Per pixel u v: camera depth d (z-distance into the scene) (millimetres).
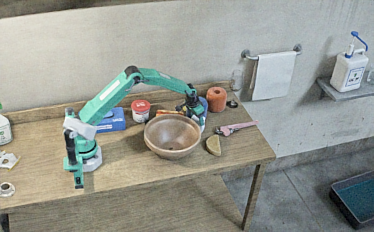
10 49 2131
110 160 2225
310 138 3394
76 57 2294
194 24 2414
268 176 3446
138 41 2363
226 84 2707
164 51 2458
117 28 2272
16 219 2687
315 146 3481
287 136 3281
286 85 2824
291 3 2540
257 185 2517
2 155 2169
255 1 2451
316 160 3607
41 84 2319
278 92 2840
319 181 3440
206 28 2456
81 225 2709
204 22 2427
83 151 2100
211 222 2816
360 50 2796
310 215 3168
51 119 2427
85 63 2335
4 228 2851
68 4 815
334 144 3557
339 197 3174
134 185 2119
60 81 2349
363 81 3021
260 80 2720
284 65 2713
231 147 2370
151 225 2760
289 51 2696
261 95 2807
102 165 2194
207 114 2569
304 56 2836
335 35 2813
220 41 2543
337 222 3130
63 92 2398
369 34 2913
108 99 2003
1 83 2228
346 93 2887
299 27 2672
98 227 2710
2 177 2067
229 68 2690
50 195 2015
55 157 2206
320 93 3111
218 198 2976
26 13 795
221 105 2554
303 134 3332
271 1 2486
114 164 2206
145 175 2167
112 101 2018
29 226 2658
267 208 3195
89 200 2870
